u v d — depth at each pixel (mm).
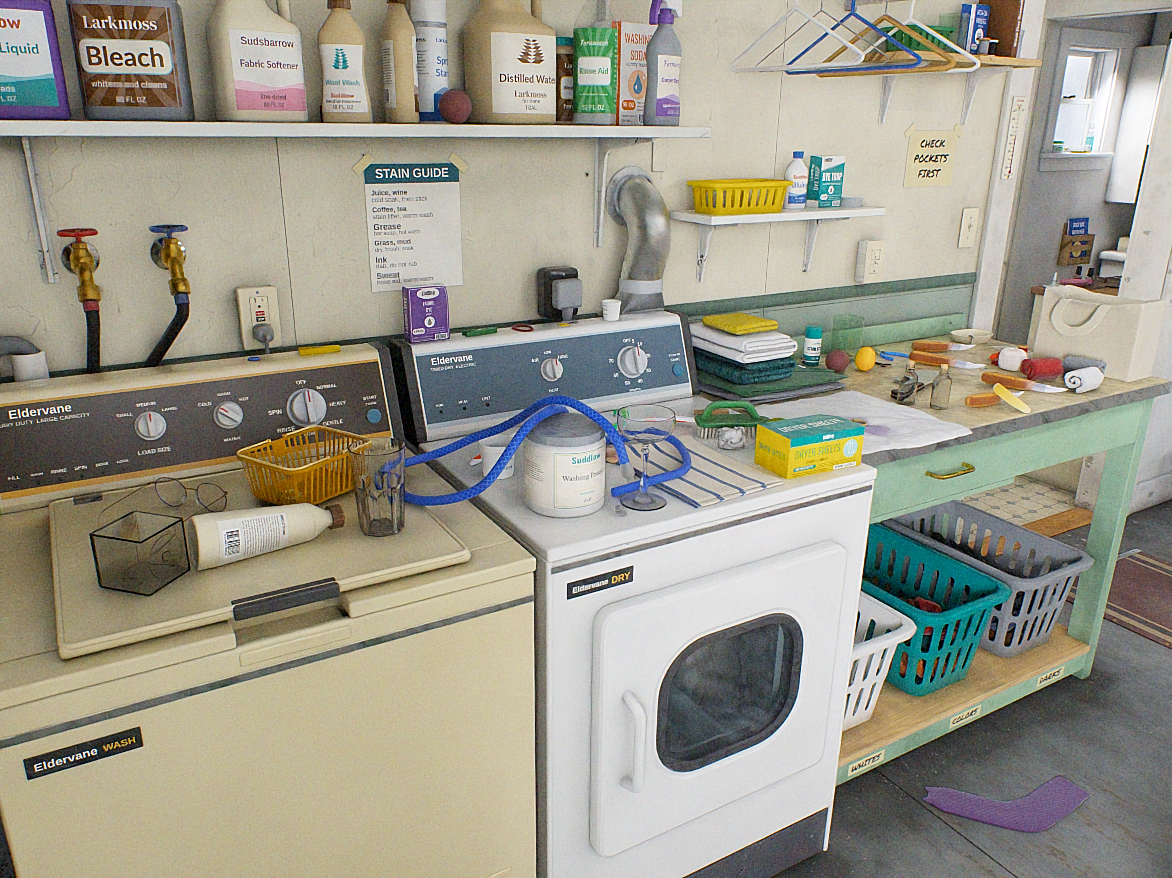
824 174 2225
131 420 1502
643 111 1820
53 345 1570
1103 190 5499
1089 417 2202
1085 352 2347
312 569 1204
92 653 1045
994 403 2066
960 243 2696
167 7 1366
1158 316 2253
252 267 1699
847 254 2480
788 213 2121
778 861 1857
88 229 1509
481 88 1678
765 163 2244
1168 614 2941
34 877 1053
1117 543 2461
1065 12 4672
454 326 1945
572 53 1792
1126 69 5267
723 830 1727
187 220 1619
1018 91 2609
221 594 1138
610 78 1724
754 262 2319
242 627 1156
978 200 2690
